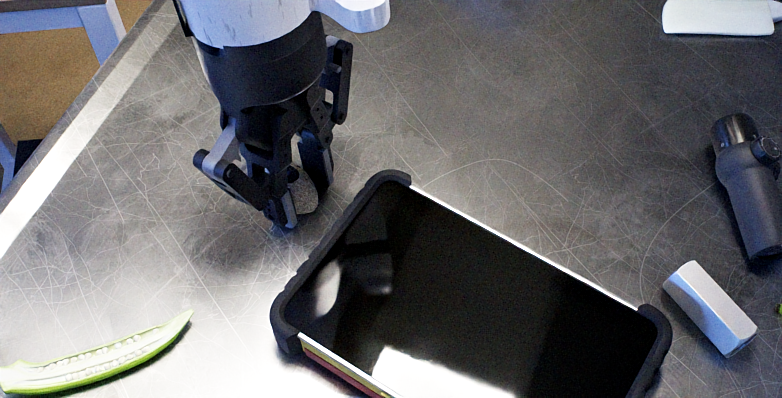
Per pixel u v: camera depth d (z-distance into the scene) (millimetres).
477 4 719
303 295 539
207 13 440
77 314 568
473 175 628
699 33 697
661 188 622
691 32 696
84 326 564
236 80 474
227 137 506
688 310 553
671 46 695
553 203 615
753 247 573
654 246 597
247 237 600
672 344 558
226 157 506
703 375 547
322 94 591
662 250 595
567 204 615
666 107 662
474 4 719
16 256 591
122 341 549
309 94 527
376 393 522
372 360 516
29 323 565
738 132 605
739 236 601
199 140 644
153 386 542
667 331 519
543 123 653
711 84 674
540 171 630
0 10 764
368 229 563
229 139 505
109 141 643
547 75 678
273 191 554
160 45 694
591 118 656
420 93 669
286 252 594
